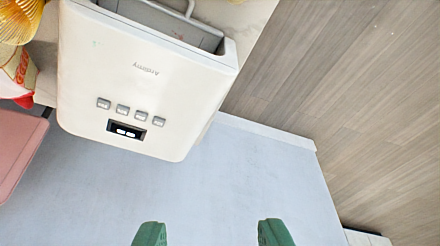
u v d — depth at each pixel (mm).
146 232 104
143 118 348
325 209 1311
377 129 1609
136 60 290
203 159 1227
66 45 284
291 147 1561
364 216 2480
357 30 1152
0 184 622
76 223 831
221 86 316
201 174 1162
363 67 1288
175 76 305
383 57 1247
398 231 2717
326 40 1187
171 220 961
